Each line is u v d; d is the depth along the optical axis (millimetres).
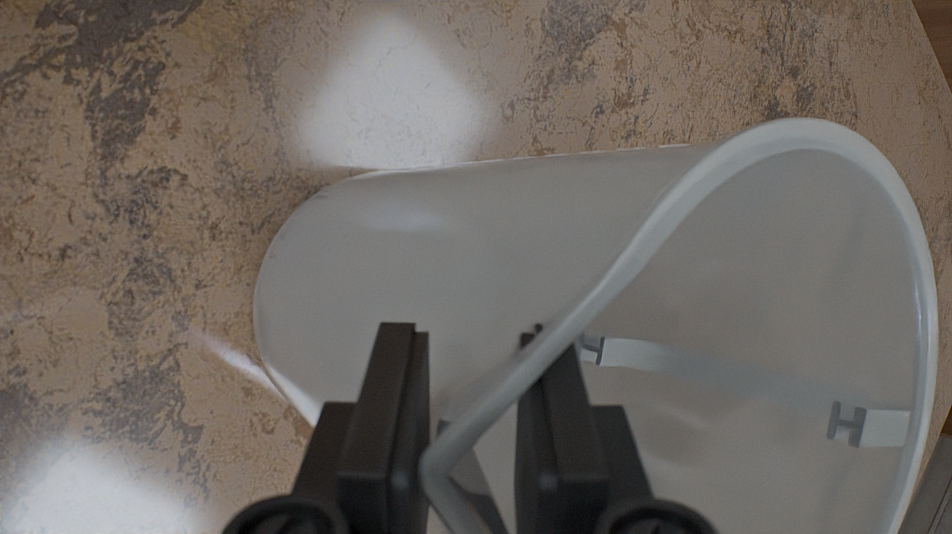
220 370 236
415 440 86
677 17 330
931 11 677
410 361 99
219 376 236
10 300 200
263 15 230
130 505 224
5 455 203
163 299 224
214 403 236
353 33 248
